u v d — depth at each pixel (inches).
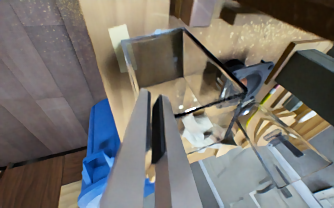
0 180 52.01
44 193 50.52
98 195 31.87
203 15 4.59
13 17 29.25
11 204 47.72
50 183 52.71
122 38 5.48
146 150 2.01
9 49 32.58
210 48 7.18
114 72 6.35
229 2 5.40
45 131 52.22
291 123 22.17
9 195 49.29
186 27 6.02
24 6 28.69
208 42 6.90
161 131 2.33
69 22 32.83
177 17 5.28
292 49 8.83
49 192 50.84
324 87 7.98
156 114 2.76
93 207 36.43
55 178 53.93
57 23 32.22
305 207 23.94
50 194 50.48
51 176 54.26
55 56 36.62
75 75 41.70
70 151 63.68
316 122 19.44
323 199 20.87
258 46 8.21
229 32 6.90
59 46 35.40
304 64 8.66
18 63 35.01
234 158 39.66
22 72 36.64
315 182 21.86
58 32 33.41
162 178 1.97
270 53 8.99
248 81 8.09
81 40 36.10
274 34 7.97
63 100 45.98
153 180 14.72
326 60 8.29
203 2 4.32
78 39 35.73
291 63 9.29
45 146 57.44
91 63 40.85
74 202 49.54
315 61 8.17
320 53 8.90
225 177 44.61
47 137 54.52
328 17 2.36
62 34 33.93
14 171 54.32
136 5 4.90
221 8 5.46
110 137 39.67
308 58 8.44
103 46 5.45
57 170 55.82
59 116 49.72
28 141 52.79
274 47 8.72
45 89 41.61
